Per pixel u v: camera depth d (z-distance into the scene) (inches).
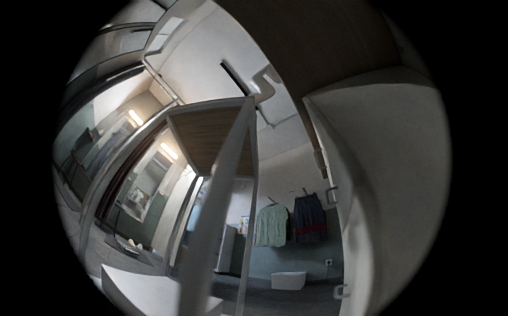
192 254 3.24
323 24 5.90
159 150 79.25
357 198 4.06
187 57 60.51
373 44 4.71
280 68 11.30
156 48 39.63
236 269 62.89
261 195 98.69
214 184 5.52
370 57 6.48
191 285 2.32
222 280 43.63
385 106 4.79
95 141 31.75
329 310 8.03
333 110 8.26
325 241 48.84
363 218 3.32
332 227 51.65
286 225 65.36
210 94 83.26
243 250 72.14
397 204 2.26
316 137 17.34
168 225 49.80
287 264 51.08
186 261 3.00
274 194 91.86
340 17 4.11
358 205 4.00
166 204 70.11
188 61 63.00
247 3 5.29
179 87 78.26
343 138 6.19
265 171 115.02
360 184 4.40
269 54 10.23
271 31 8.08
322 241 47.01
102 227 20.66
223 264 63.59
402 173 2.60
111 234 23.83
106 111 36.60
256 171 24.12
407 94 3.10
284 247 59.88
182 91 81.01
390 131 3.94
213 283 34.83
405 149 2.81
